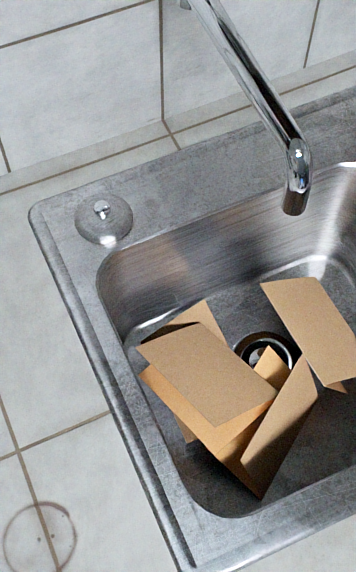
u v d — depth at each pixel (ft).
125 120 2.991
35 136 2.851
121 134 3.050
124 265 2.885
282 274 3.425
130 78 2.814
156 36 2.701
